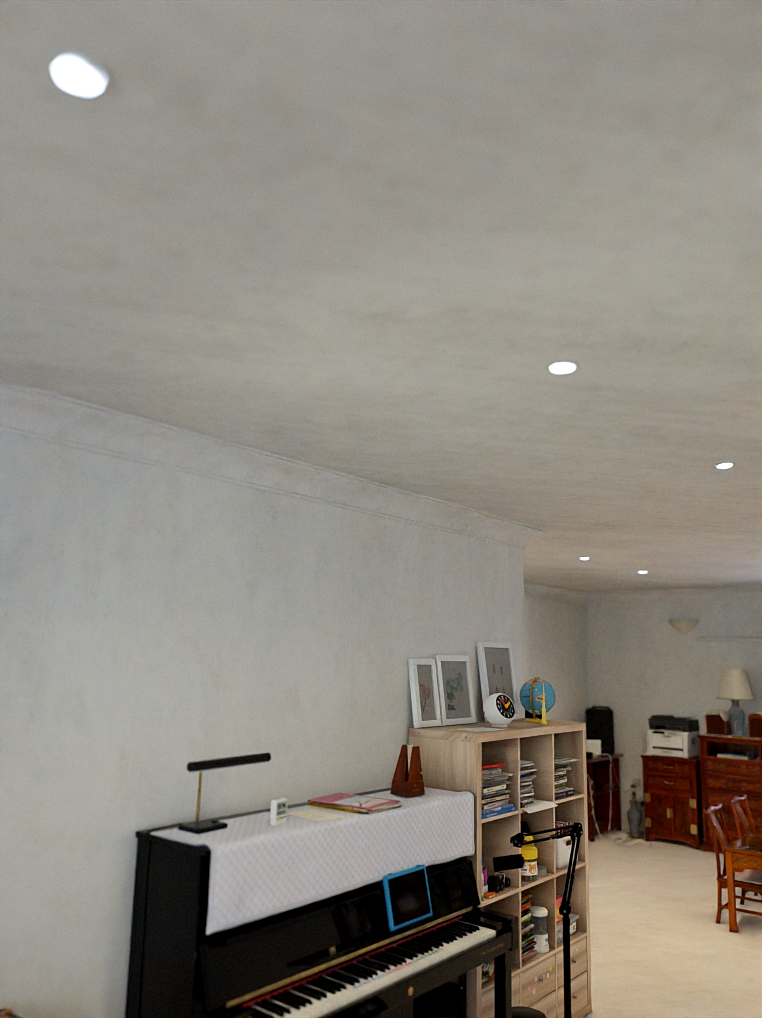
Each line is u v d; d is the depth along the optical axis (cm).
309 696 348.7
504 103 117.6
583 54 107.7
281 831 278.0
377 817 314.0
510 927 339.2
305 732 344.8
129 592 285.8
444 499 415.6
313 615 355.3
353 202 144.4
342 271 170.5
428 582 422.9
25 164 135.4
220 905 253.2
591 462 330.1
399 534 407.9
